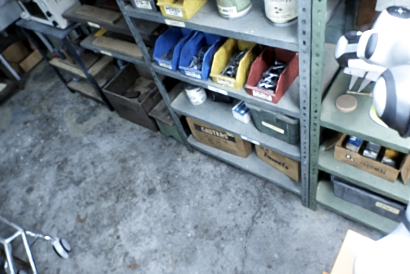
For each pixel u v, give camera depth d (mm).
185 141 2228
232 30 1153
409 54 564
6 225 2330
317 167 1488
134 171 2354
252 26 1139
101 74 3021
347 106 1217
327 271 1646
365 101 1238
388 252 550
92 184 2373
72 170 2510
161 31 2101
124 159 2450
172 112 2023
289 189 1839
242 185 2069
